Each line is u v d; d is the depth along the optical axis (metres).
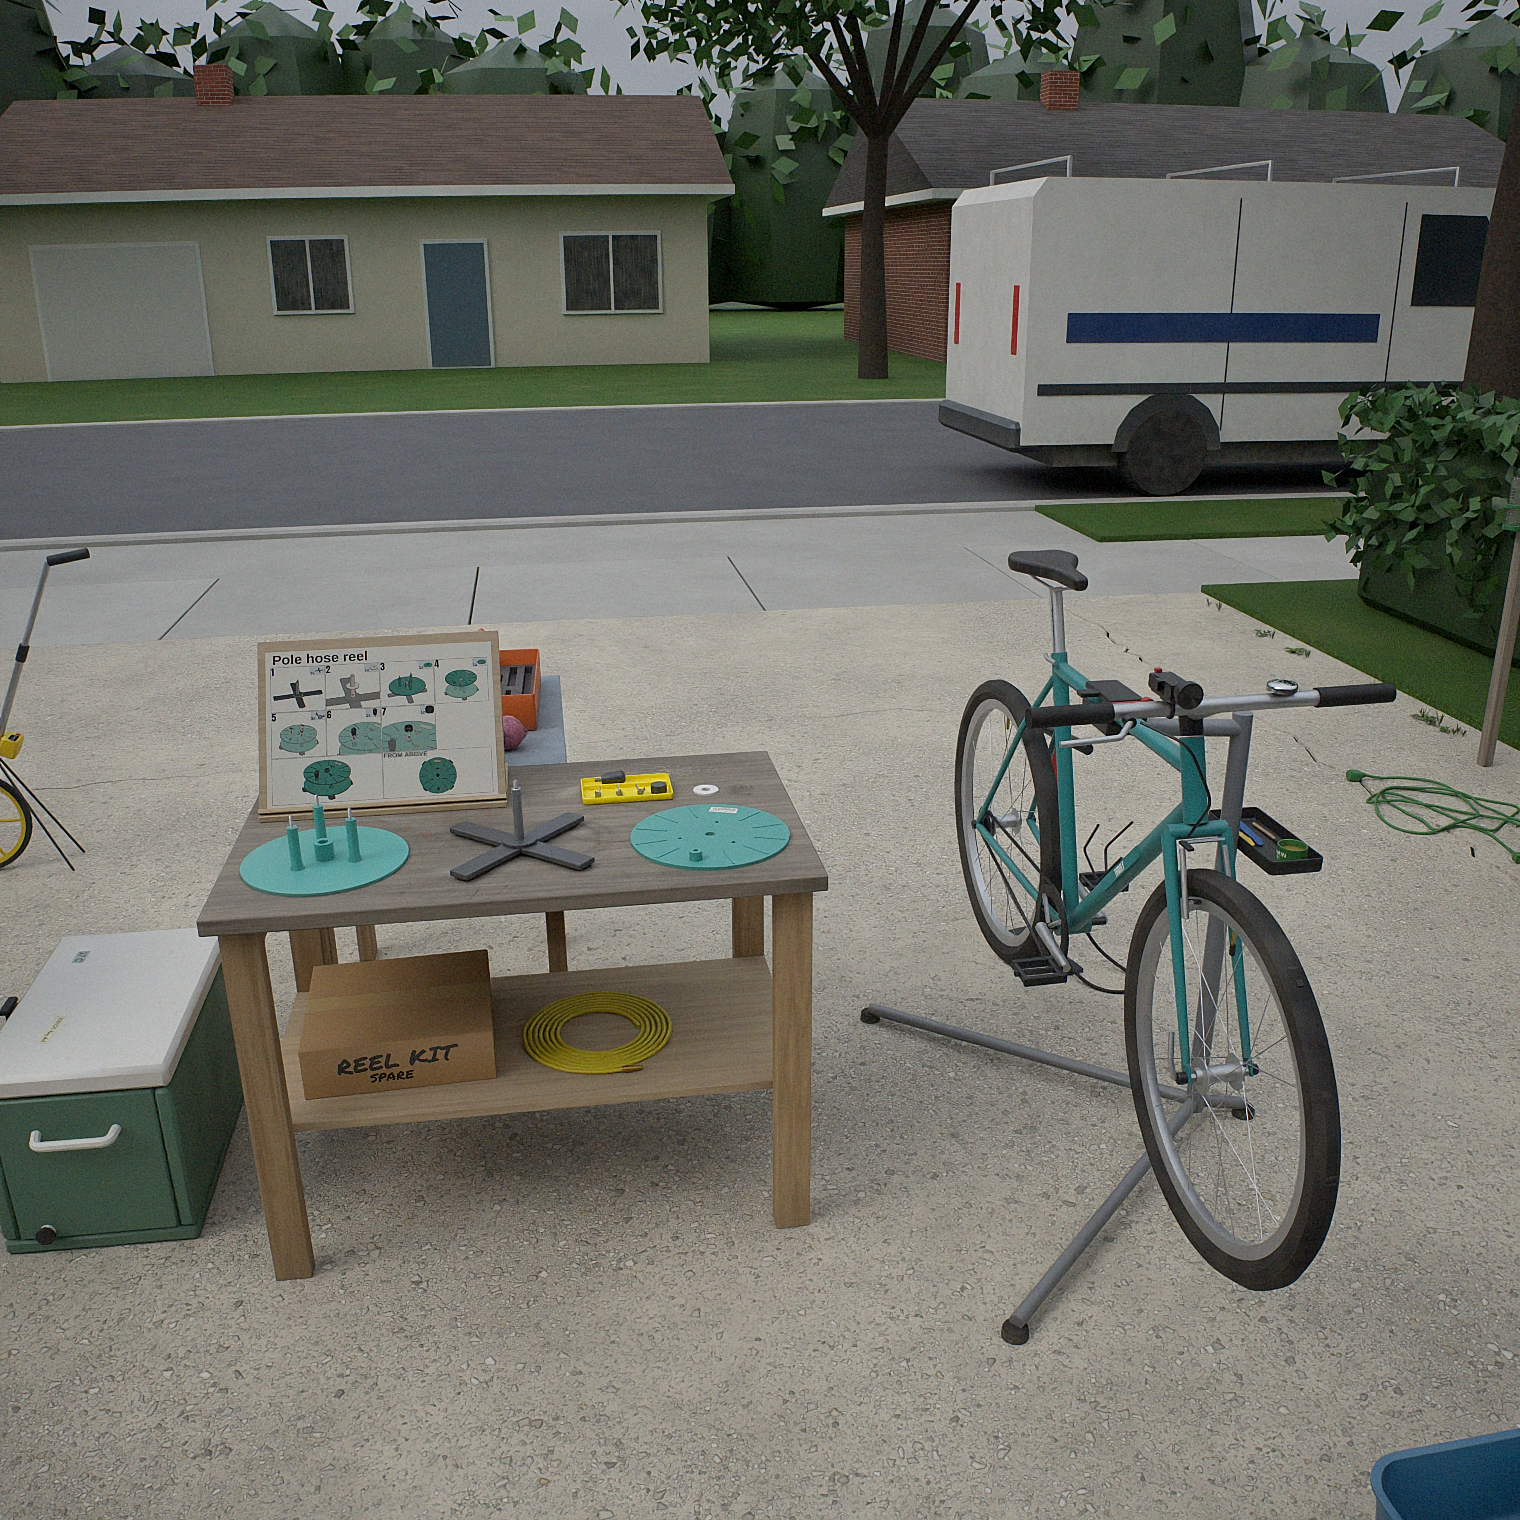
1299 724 5.238
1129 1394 2.128
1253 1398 2.114
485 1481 1.980
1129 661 6.075
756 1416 2.097
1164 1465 1.996
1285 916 3.701
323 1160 2.713
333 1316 2.301
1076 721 2.022
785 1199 2.495
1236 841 2.593
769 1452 2.031
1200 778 2.136
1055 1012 3.241
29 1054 2.389
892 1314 2.305
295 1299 2.339
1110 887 2.485
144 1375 2.167
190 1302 2.328
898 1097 2.916
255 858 2.300
